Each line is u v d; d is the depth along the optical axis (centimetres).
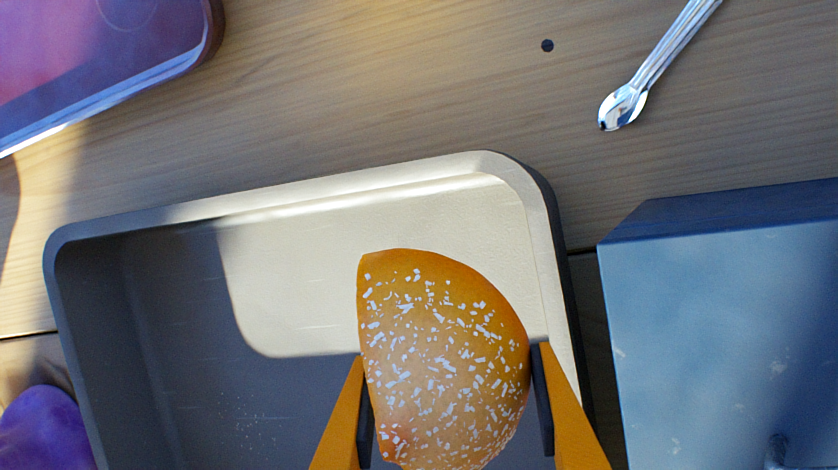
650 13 39.8
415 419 18.7
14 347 61.9
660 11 39.6
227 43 49.2
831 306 31.1
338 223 48.3
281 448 53.2
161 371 55.9
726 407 33.5
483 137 44.3
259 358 52.4
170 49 50.1
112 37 51.6
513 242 44.5
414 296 19.4
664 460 35.0
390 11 44.9
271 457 53.7
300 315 50.6
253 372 52.8
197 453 56.1
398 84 45.6
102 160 54.7
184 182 52.4
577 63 41.7
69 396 59.8
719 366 33.3
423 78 45.0
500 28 42.8
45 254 50.8
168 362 55.4
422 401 18.7
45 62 54.2
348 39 46.2
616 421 44.6
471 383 19.0
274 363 52.0
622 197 42.2
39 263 59.0
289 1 47.1
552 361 20.0
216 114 50.4
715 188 40.3
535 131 43.2
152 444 55.4
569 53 41.7
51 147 56.3
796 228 31.1
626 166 41.8
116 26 51.3
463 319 19.3
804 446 32.5
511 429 20.3
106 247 53.5
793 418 32.5
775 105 38.4
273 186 43.3
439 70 44.5
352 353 49.7
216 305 52.9
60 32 53.2
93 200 55.7
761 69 38.3
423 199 46.0
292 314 50.8
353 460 17.7
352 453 17.6
